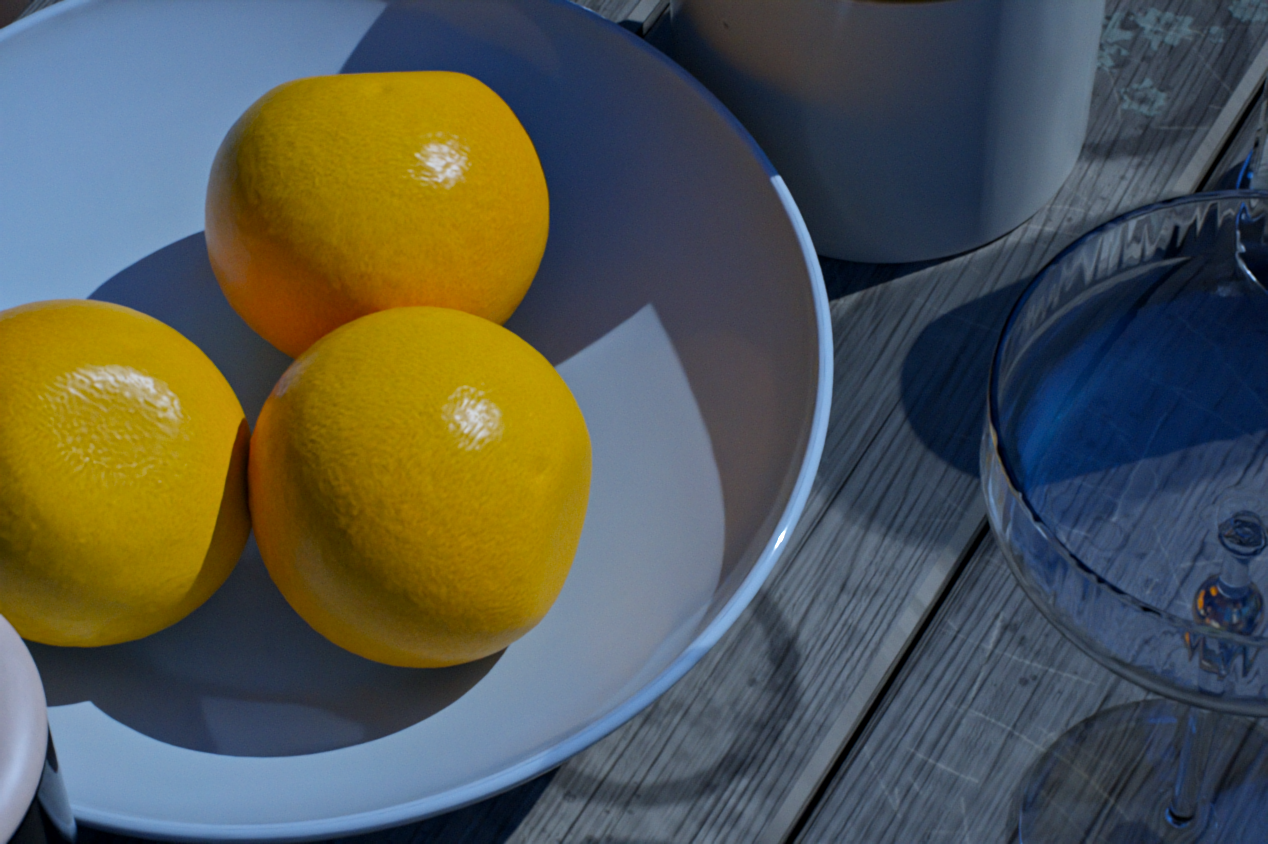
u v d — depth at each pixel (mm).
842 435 812
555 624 757
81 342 720
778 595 785
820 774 760
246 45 832
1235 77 877
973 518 798
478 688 746
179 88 831
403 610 710
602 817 751
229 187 765
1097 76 878
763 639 778
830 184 818
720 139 795
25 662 610
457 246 755
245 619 770
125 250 824
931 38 772
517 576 715
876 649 776
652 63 805
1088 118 870
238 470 733
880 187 816
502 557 711
